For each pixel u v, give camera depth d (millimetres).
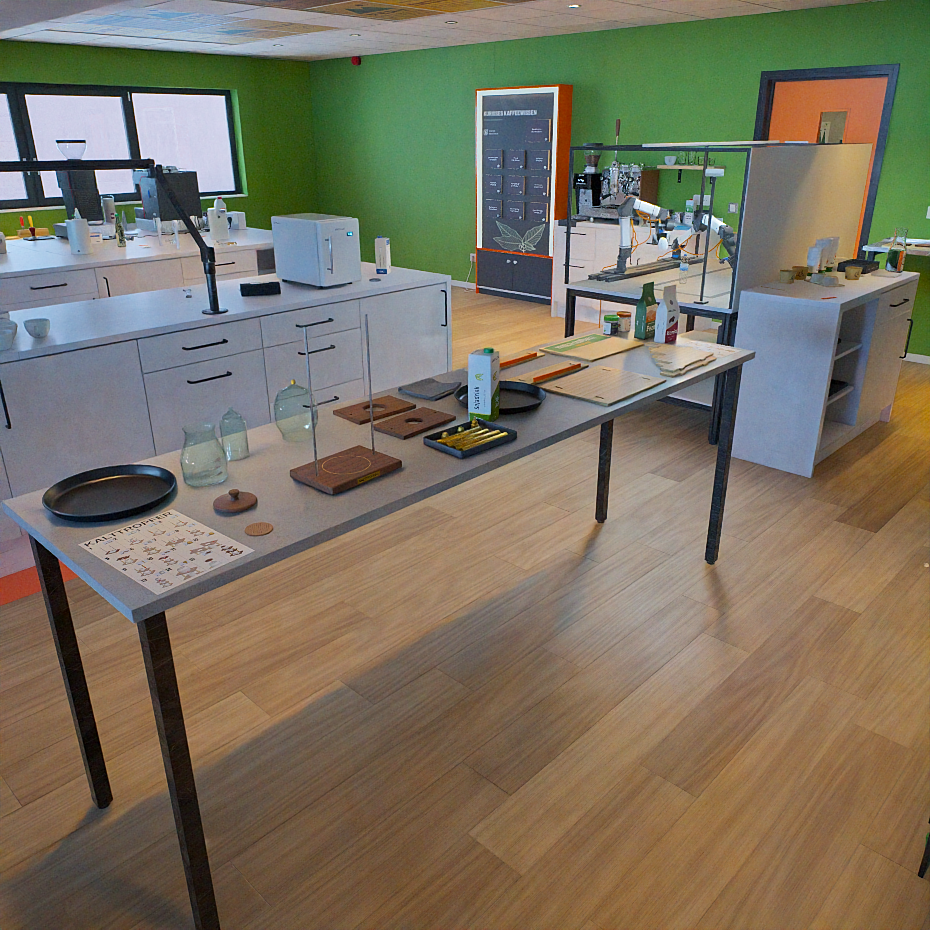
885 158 5913
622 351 2968
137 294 4111
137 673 2660
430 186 9193
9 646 2805
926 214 5831
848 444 4551
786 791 2167
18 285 4879
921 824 2061
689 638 2822
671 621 2921
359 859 1973
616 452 4461
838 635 2833
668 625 2897
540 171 7876
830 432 4340
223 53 9011
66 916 1834
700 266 5590
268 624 2920
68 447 3275
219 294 4096
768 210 4224
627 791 2170
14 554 3259
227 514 1727
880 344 4380
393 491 1832
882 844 2004
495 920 1818
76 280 5114
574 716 2450
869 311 4210
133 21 6492
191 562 1533
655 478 4124
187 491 1839
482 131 8237
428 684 2597
